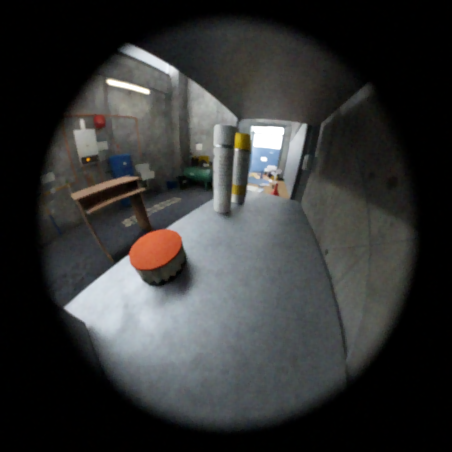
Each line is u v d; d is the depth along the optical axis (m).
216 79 0.195
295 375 0.068
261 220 0.346
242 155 0.353
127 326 0.094
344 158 0.215
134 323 0.099
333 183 0.270
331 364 0.067
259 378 0.071
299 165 0.562
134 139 2.402
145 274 0.137
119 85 1.385
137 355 0.073
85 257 1.027
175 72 2.285
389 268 0.073
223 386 0.065
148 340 0.089
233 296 0.150
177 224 0.296
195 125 3.410
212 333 0.109
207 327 0.114
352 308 0.113
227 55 0.120
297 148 0.749
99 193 1.056
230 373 0.076
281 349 0.093
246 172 0.394
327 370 0.063
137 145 2.548
